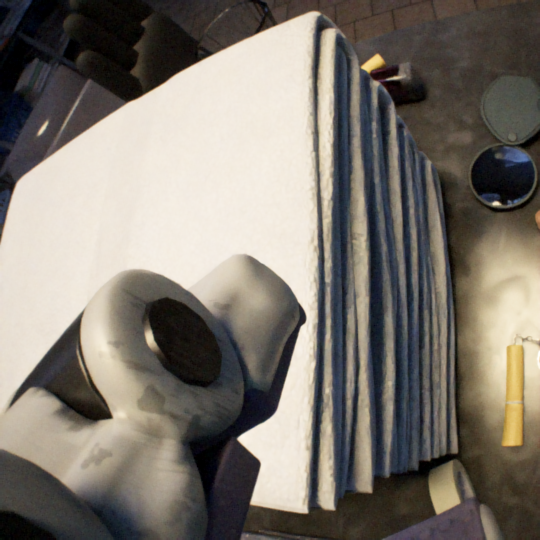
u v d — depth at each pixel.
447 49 0.431
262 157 0.200
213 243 0.203
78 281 0.258
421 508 0.340
